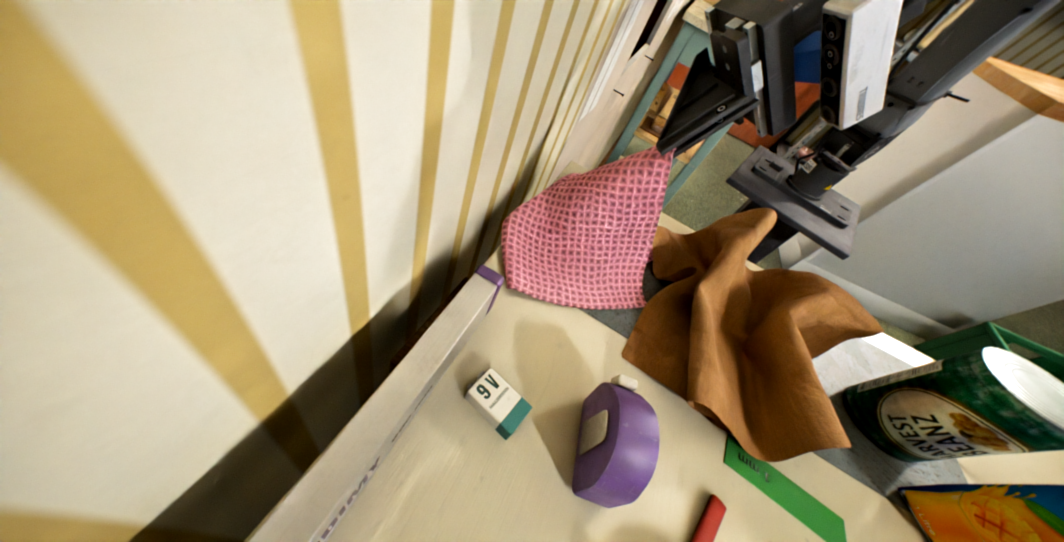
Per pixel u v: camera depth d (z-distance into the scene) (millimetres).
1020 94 1432
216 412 180
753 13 274
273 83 114
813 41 279
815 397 308
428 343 241
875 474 360
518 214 387
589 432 261
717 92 316
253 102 112
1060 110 1329
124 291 112
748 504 301
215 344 153
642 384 336
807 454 349
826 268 1911
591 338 348
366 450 196
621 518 264
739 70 284
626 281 399
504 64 245
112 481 153
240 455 223
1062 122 1346
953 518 321
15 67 77
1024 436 312
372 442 199
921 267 1769
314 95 128
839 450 363
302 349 213
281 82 116
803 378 318
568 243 386
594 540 250
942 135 1596
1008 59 2401
